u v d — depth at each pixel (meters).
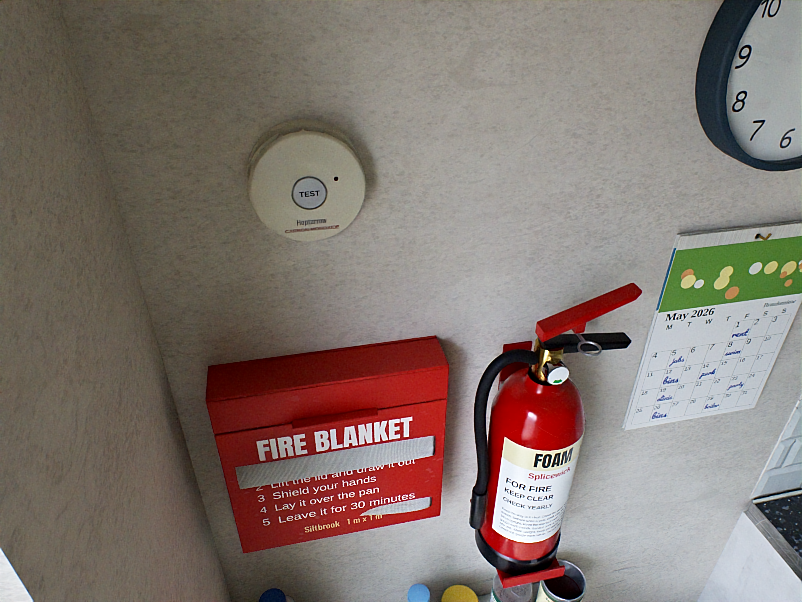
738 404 0.932
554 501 0.750
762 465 1.074
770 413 0.991
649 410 0.891
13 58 0.368
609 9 0.567
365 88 0.557
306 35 0.521
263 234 0.615
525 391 0.698
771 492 1.119
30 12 0.405
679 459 1.005
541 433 0.684
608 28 0.577
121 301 0.538
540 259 0.711
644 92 0.622
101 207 0.512
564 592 1.081
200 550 0.753
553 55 0.579
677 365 0.849
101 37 0.488
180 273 0.618
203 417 0.729
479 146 0.614
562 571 0.827
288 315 0.675
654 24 0.585
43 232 0.381
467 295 0.716
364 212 0.626
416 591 0.887
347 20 0.522
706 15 0.592
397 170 0.609
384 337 0.723
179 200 0.576
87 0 0.472
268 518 0.766
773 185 0.728
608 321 0.792
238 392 0.650
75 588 0.364
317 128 0.543
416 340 0.732
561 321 0.655
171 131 0.540
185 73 0.516
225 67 0.521
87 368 0.431
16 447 0.312
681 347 0.831
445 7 0.534
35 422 0.337
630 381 0.868
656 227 0.723
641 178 0.680
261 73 0.530
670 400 0.889
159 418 0.625
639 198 0.694
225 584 0.909
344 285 0.670
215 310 0.651
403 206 0.632
